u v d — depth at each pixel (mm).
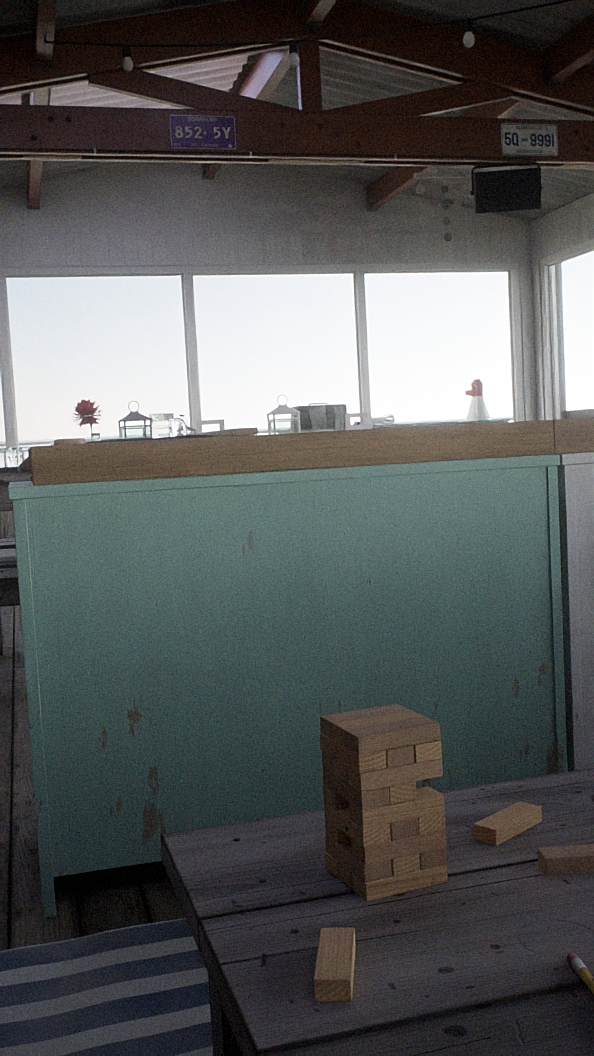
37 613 1816
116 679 1858
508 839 951
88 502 1826
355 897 846
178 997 1545
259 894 863
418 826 853
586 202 7215
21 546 1799
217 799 1919
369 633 1974
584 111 5241
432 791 868
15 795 2537
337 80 5825
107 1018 1498
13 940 1771
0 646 4375
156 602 1867
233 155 4725
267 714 1933
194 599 1884
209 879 898
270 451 1922
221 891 872
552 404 7962
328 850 900
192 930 854
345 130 4846
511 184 5058
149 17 4591
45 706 1829
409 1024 660
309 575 1936
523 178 5046
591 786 1080
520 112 5949
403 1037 646
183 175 7307
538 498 2045
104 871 2045
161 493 1857
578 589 2080
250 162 4848
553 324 7906
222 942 781
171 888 1949
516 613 2049
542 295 7929
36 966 1658
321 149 4823
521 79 5053
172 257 7323
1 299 7064
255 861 932
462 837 962
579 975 701
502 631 2044
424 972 722
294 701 1945
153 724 1880
